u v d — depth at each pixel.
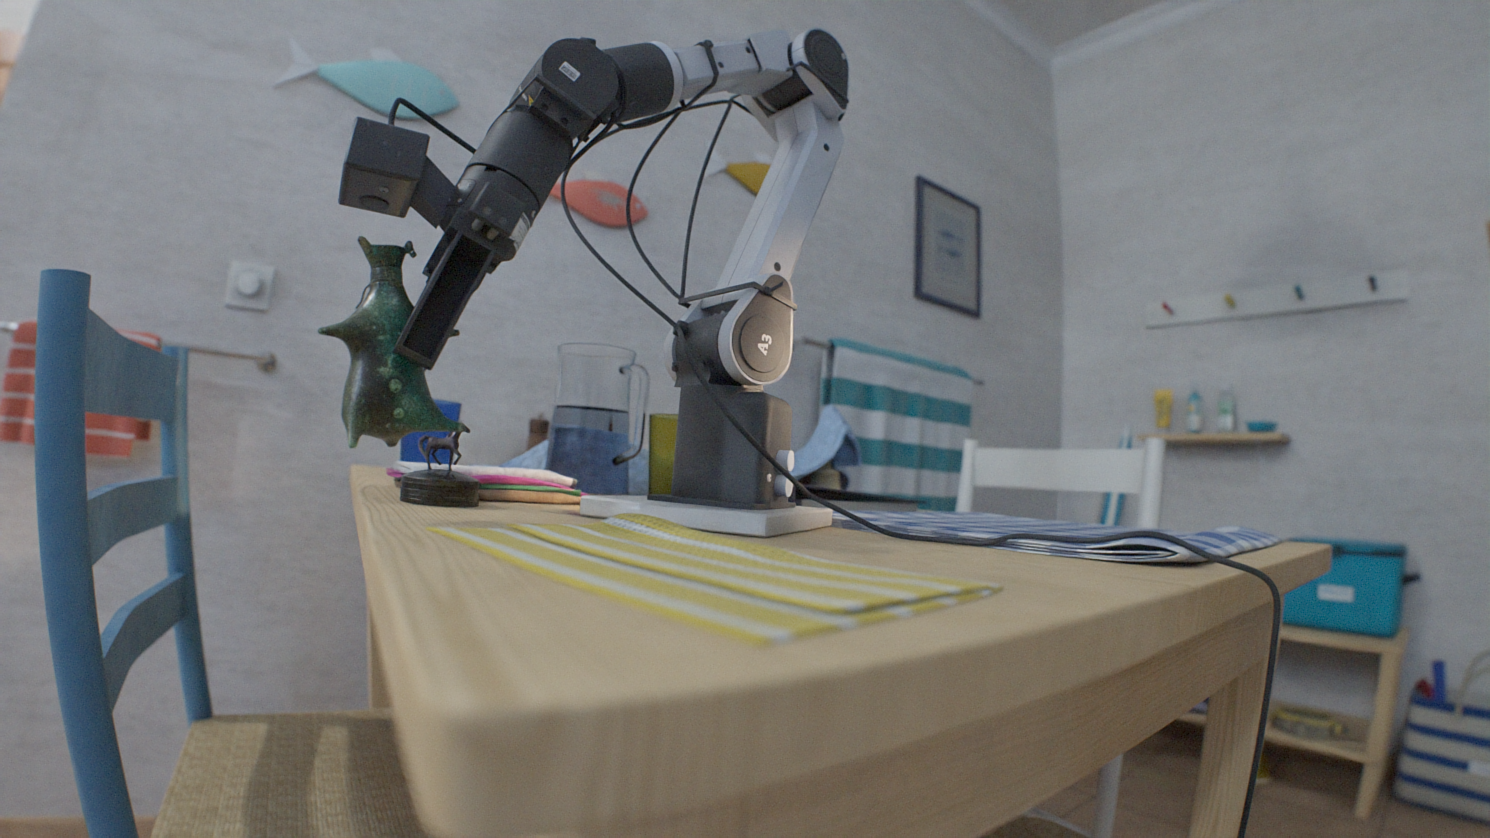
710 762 0.122
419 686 0.106
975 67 2.192
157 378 0.536
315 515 1.054
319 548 1.056
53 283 0.284
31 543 0.767
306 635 1.034
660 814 0.117
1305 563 0.445
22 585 0.754
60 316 0.288
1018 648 0.183
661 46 0.459
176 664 0.898
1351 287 1.557
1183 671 0.374
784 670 0.136
